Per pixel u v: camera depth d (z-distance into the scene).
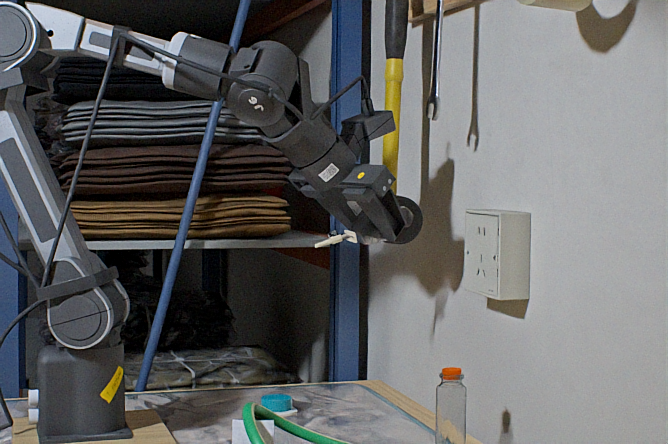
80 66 1.423
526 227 1.017
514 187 1.054
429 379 1.283
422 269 1.304
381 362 1.460
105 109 1.446
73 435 1.029
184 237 1.437
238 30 1.442
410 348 1.347
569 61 0.944
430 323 1.279
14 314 1.361
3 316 1.357
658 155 0.811
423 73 1.297
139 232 1.451
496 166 1.094
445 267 1.231
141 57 1.023
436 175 1.257
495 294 1.019
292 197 1.954
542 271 0.997
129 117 1.454
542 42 0.994
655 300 0.816
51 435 1.024
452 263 1.211
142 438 1.035
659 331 0.811
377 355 1.477
